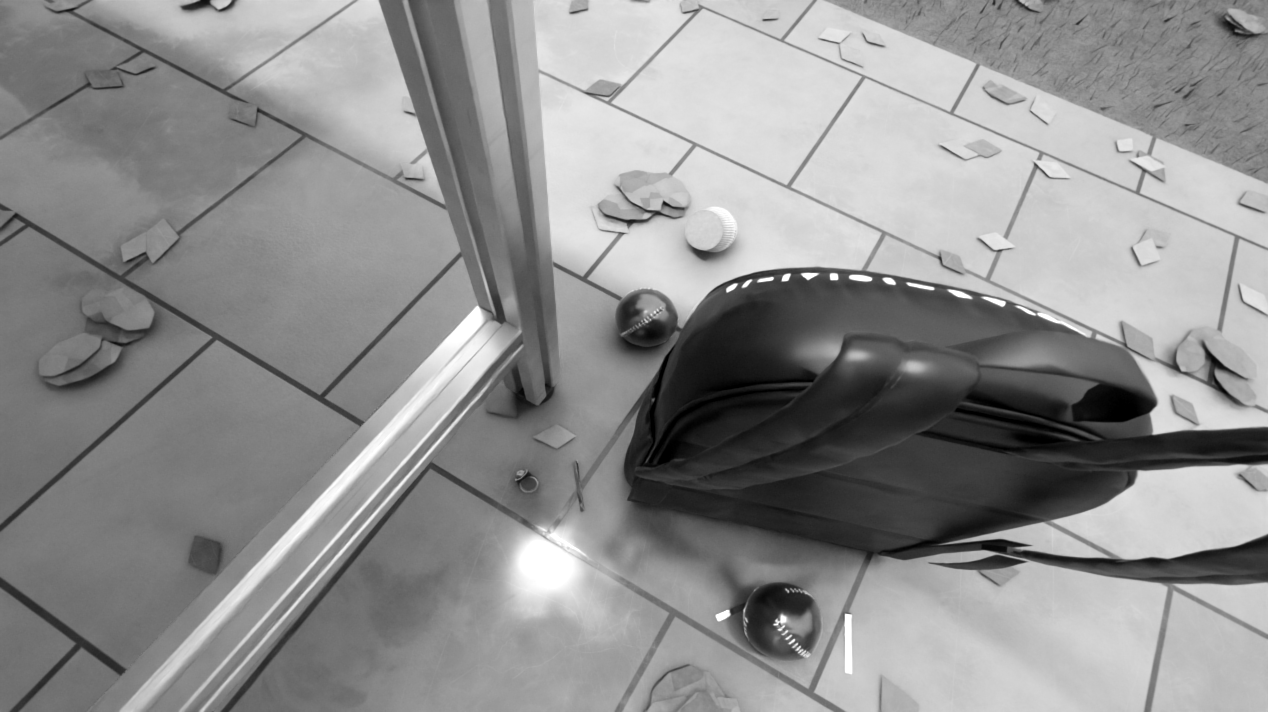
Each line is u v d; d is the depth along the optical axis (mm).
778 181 865
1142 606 642
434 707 550
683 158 869
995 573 642
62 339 674
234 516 607
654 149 872
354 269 744
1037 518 417
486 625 583
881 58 1003
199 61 875
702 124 902
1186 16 1129
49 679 535
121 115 820
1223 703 606
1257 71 1073
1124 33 1090
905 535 538
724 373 342
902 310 317
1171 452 248
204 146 808
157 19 905
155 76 855
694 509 610
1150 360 781
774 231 824
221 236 749
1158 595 649
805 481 444
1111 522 680
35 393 645
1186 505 697
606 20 989
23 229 731
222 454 633
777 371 320
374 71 895
